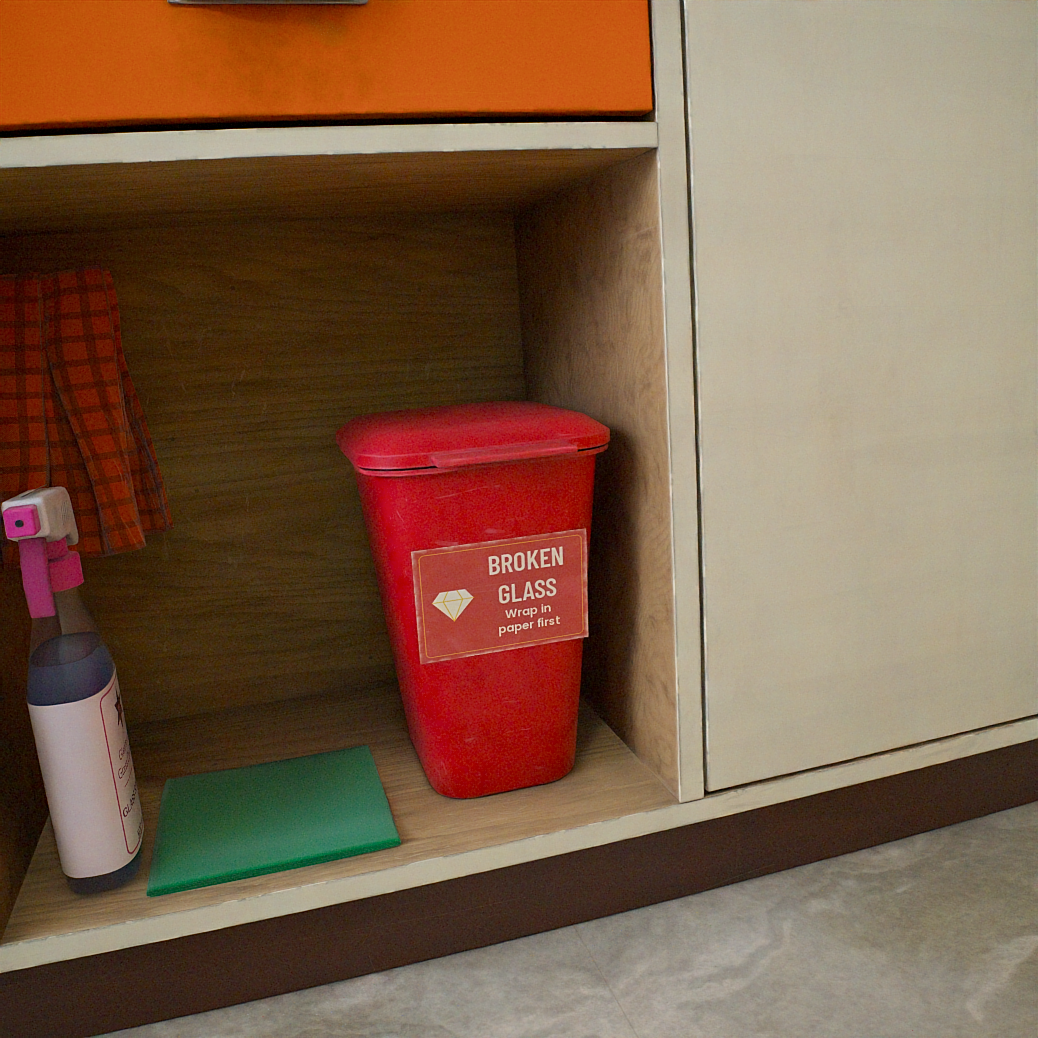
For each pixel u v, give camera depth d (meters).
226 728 0.816
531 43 0.519
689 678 0.626
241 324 0.801
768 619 0.635
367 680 0.893
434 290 0.842
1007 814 0.771
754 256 0.582
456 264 0.843
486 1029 0.579
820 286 0.599
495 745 0.658
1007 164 0.622
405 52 0.502
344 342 0.828
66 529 0.567
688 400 0.587
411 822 0.643
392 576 0.628
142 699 0.836
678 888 0.694
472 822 0.637
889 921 0.651
